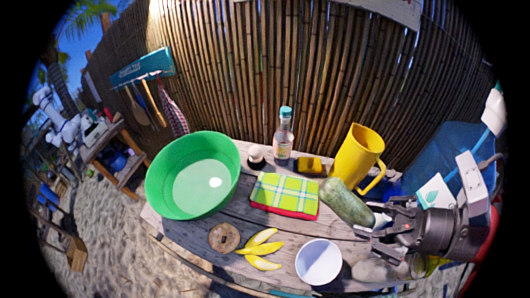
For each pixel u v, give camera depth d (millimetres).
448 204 124
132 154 1162
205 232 364
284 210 406
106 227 851
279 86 461
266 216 404
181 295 606
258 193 444
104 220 898
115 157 957
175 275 724
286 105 509
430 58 173
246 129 660
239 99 556
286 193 441
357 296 246
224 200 341
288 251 327
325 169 516
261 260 302
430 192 182
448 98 200
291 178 485
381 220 270
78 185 1143
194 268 328
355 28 240
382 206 189
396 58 242
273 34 332
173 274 726
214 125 702
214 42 383
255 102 541
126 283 510
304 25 287
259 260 302
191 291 651
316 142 595
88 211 896
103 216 930
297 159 531
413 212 127
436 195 162
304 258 298
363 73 329
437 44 119
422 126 334
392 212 168
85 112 941
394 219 164
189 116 708
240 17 304
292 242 344
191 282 708
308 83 421
